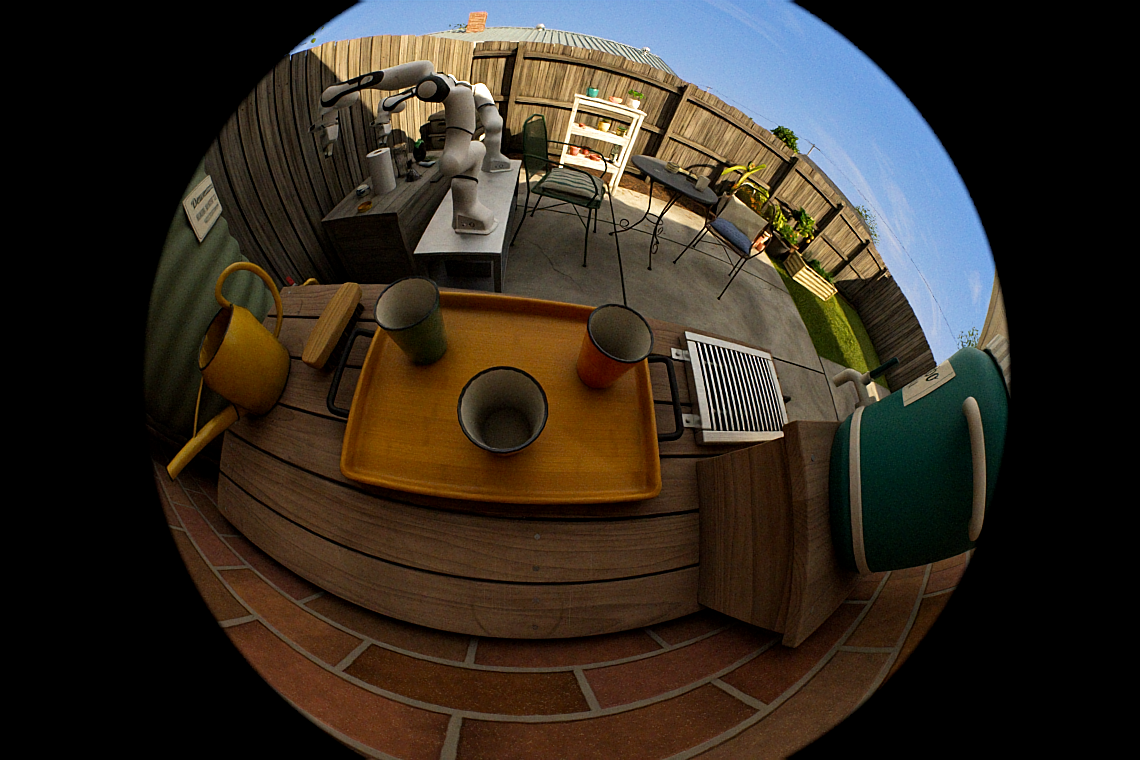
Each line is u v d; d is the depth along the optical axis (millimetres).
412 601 189
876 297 3370
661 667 152
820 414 1707
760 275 2414
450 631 184
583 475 300
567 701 107
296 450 213
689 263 2027
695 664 143
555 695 115
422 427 278
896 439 100
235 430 166
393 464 250
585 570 256
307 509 188
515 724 68
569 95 1778
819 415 1696
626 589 252
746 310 1965
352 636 109
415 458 260
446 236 931
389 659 105
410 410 282
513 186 1218
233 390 131
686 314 1701
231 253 148
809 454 174
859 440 145
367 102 556
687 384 403
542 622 215
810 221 2420
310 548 166
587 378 331
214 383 96
